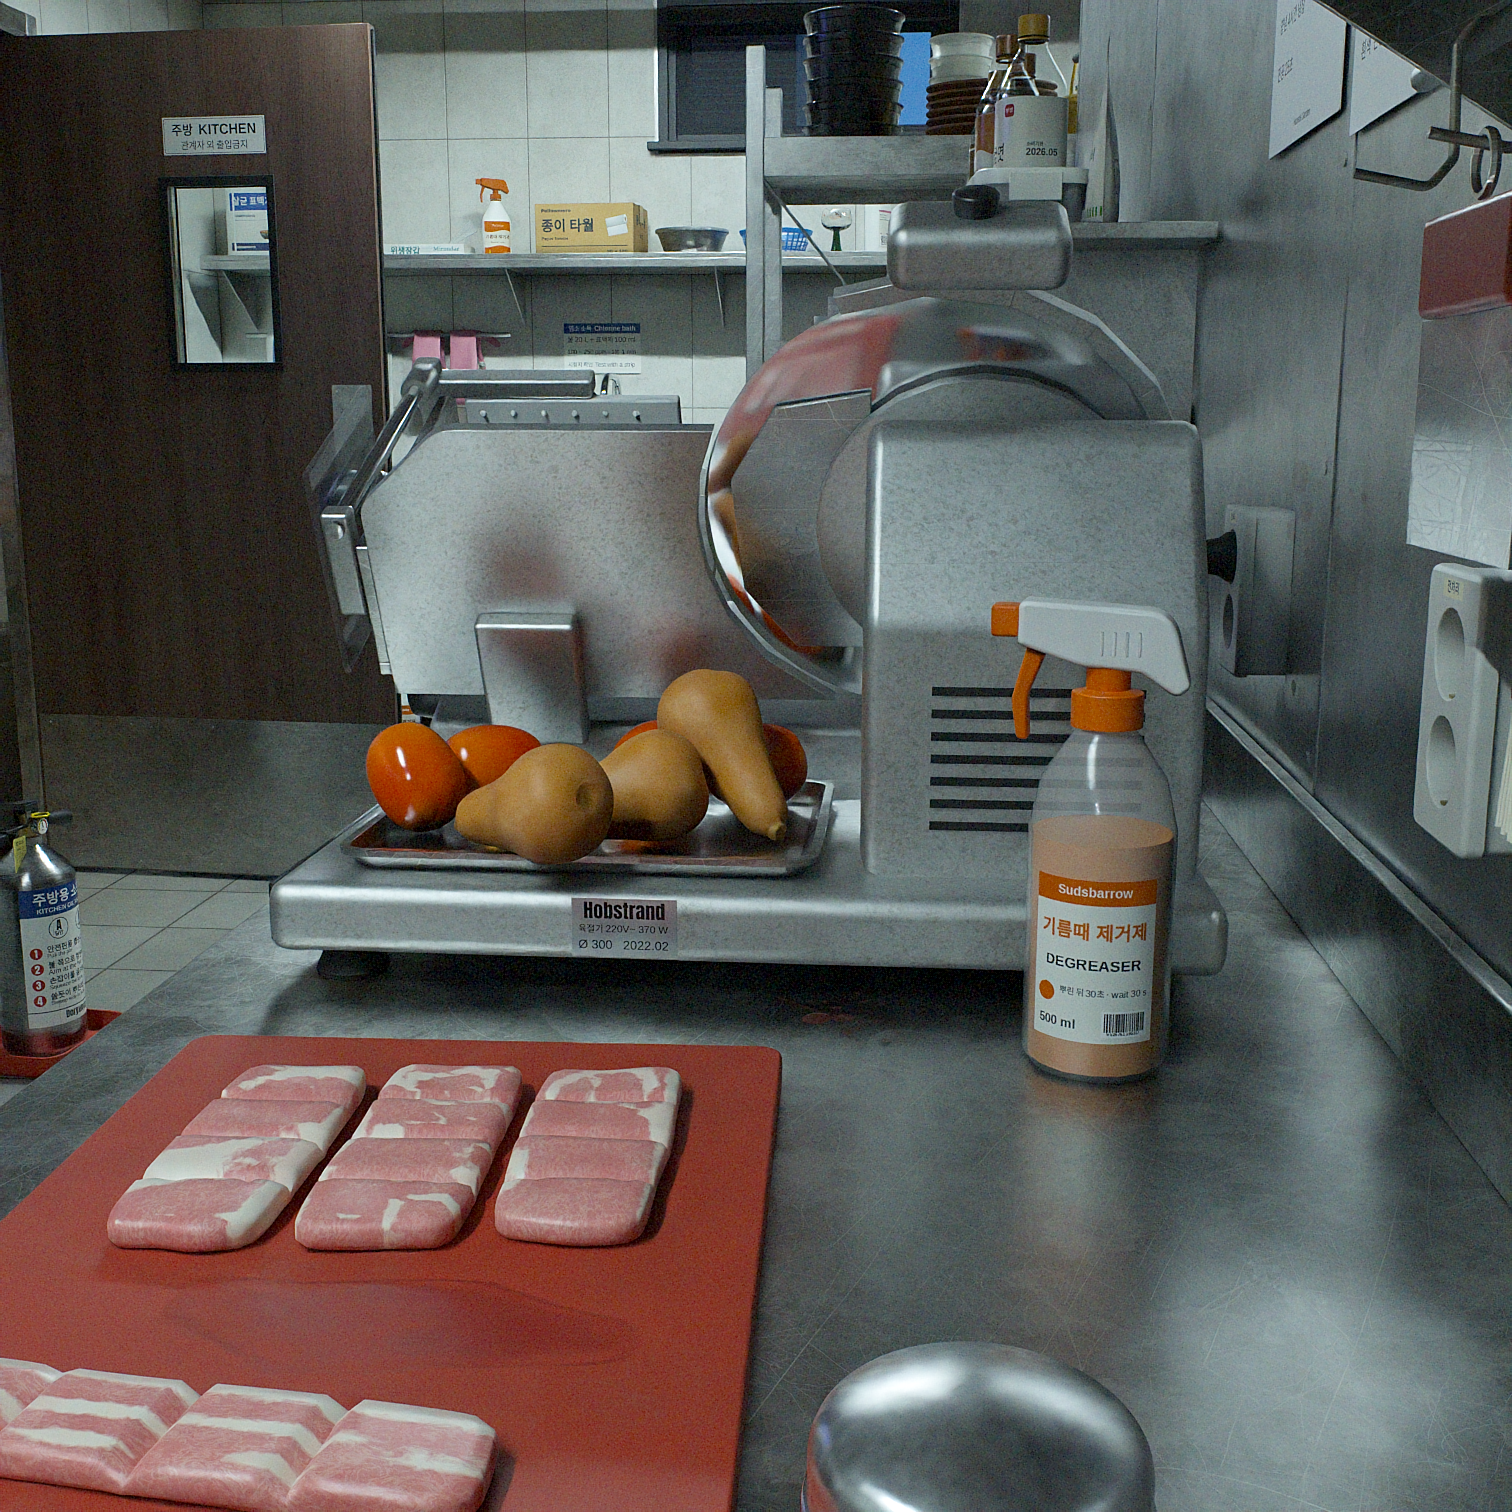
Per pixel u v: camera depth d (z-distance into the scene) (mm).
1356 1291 631
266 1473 478
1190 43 1655
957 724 950
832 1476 355
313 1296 597
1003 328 1010
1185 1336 600
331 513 1134
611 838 1016
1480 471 576
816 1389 568
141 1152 714
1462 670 735
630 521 1098
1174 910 912
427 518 1109
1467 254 578
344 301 4002
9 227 4101
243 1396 515
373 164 3932
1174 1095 813
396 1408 510
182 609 4215
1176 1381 573
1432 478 629
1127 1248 664
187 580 4198
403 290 5188
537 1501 485
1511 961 738
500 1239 639
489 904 943
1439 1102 790
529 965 1003
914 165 2866
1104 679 813
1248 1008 932
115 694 4287
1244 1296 628
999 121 1883
